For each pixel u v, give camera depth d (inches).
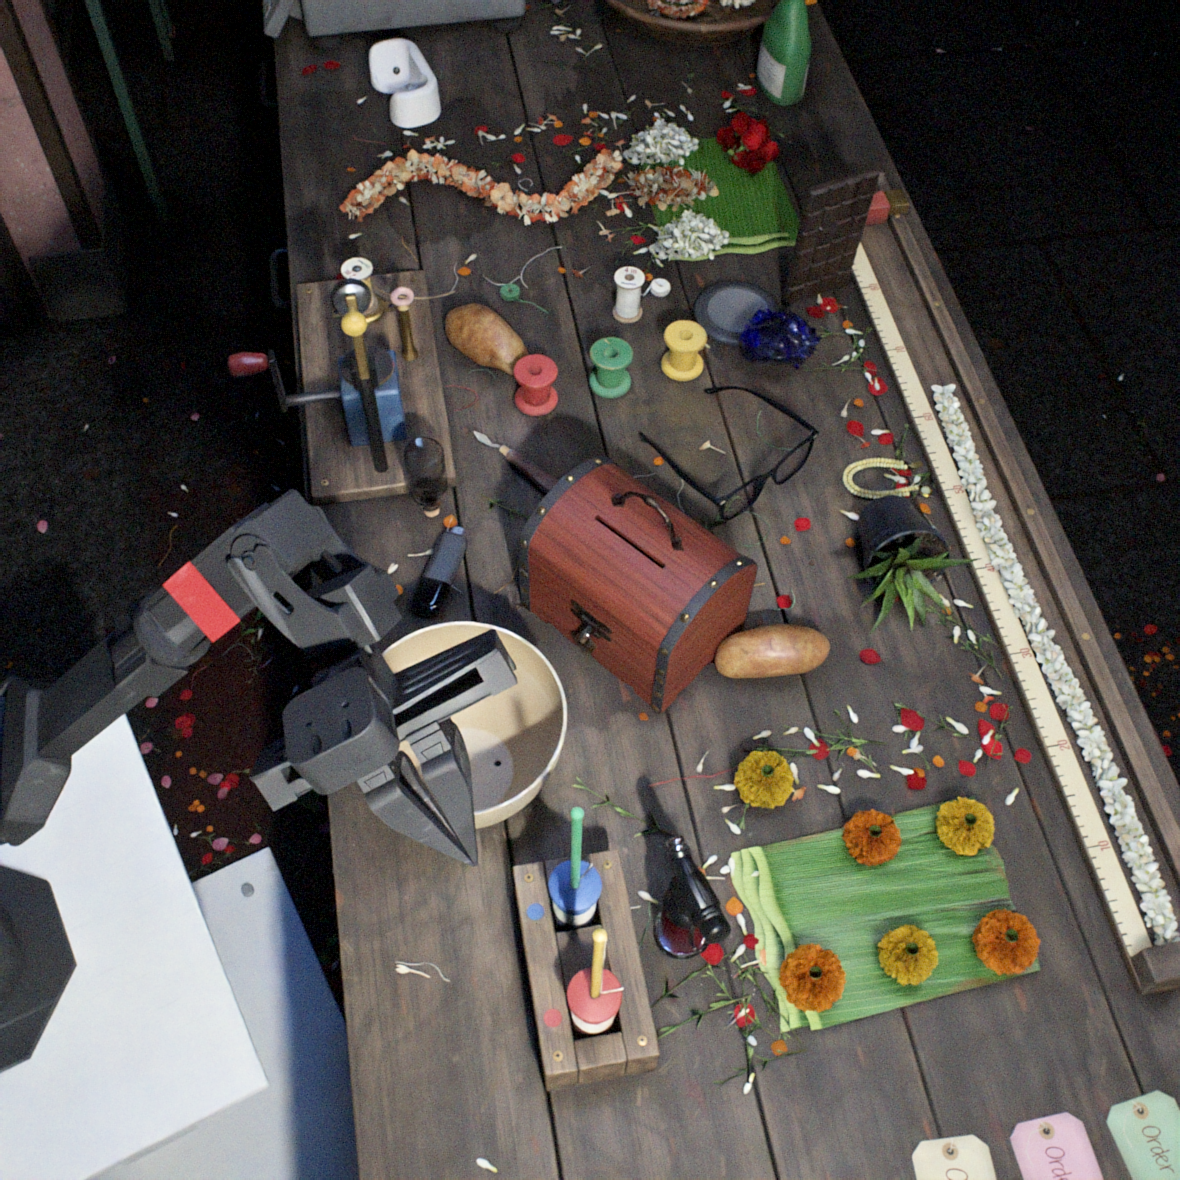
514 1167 39.29
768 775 44.74
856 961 42.81
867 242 61.12
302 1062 67.06
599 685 48.43
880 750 47.25
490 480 53.49
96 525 85.69
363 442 53.27
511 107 66.67
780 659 47.03
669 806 45.87
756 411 55.87
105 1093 42.07
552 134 65.56
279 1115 65.61
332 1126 65.40
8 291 92.25
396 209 62.23
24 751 30.54
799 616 50.28
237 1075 42.52
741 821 45.54
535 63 68.73
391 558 51.26
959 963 42.86
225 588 26.49
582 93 67.43
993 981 42.61
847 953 42.96
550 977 40.04
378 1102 40.20
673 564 44.39
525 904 41.29
